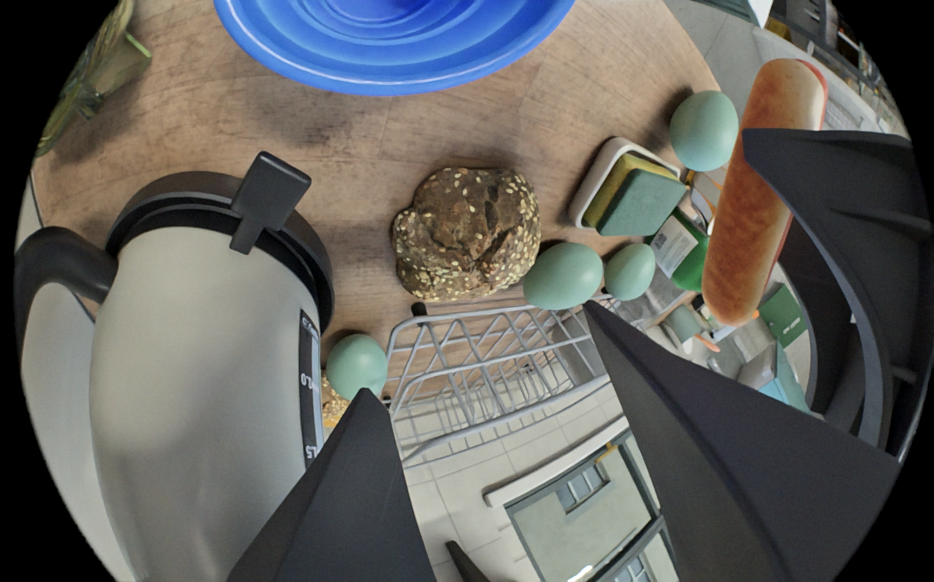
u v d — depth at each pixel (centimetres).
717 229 8.3
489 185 15.7
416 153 14.0
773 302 137.1
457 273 17.7
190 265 7.4
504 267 18.3
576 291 22.8
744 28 62.3
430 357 36.2
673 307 87.9
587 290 23.0
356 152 12.5
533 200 17.5
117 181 5.1
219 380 6.7
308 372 11.7
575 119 15.4
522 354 24.3
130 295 5.1
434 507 37.5
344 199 14.4
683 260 27.3
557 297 23.5
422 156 14.3
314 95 9.2
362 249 17.9
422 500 37.7
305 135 10.5
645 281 29.2
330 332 23.7
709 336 111.0
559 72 12.3
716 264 8.7
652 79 13.6
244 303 9.0
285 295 11.6
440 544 33.2
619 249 32.4
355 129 11.5
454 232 16.0
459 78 5.0
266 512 5.6
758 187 5.8
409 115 12.0
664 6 8.4
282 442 8.0
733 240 7.5
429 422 47.7
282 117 9.2
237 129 8.4
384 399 42.0
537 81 12.5
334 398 27.6
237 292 8.9
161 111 5.0
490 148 15.4
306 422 9.9
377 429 7.0
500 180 15.7
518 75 11.9
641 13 9.1
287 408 9.1
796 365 121.0
